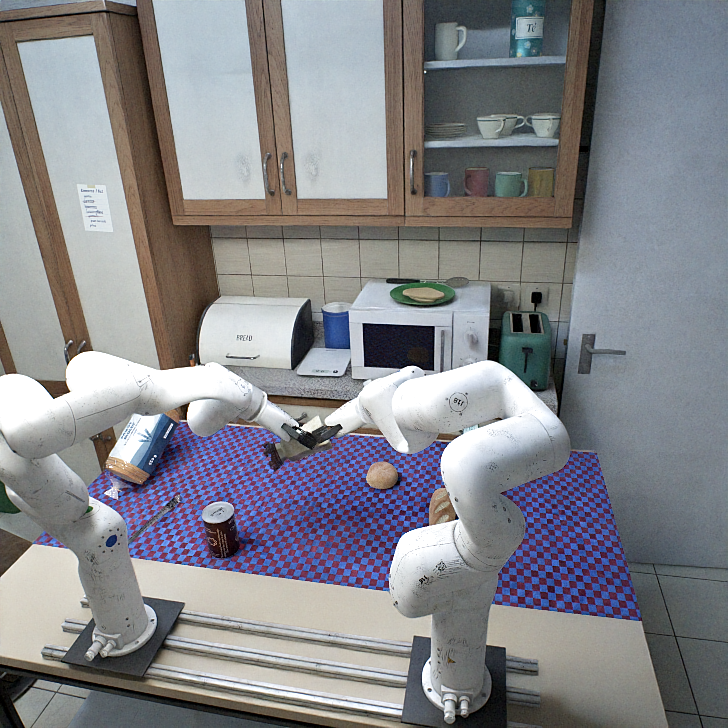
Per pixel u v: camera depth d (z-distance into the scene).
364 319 1.876
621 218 1.804
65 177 1.837
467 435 0.719
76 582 1.331
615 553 1.351
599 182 1.769
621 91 1.655
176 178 1.893
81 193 1.848
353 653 1.139
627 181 1.756
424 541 0.805
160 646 1.141
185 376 1.042
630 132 1.697
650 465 2.160
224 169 1.854
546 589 1.263
